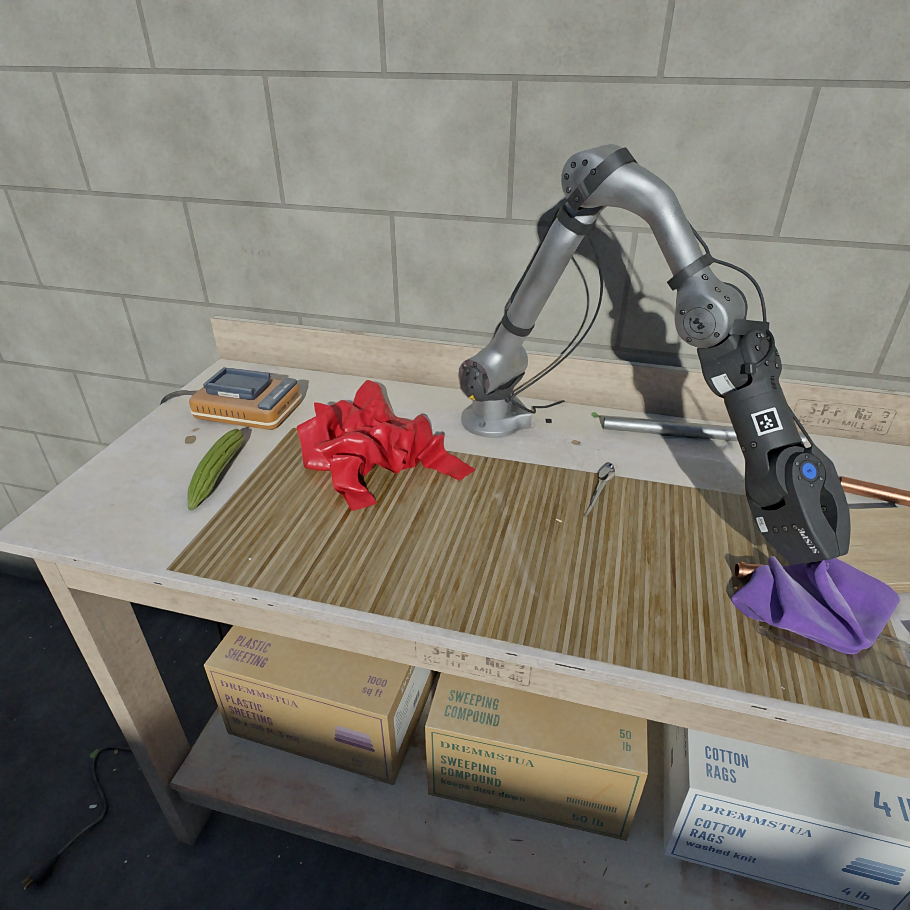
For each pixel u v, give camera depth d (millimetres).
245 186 1140
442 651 802
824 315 1006
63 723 1655
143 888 1342
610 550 855
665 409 1136
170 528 897
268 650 1265
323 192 1109
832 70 839
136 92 1098
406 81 978
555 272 896
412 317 1196
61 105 1147
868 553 821
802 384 1049
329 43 977
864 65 827
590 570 824
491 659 785
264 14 979
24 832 1435
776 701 669
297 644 1277
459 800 1245
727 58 860
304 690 1190
